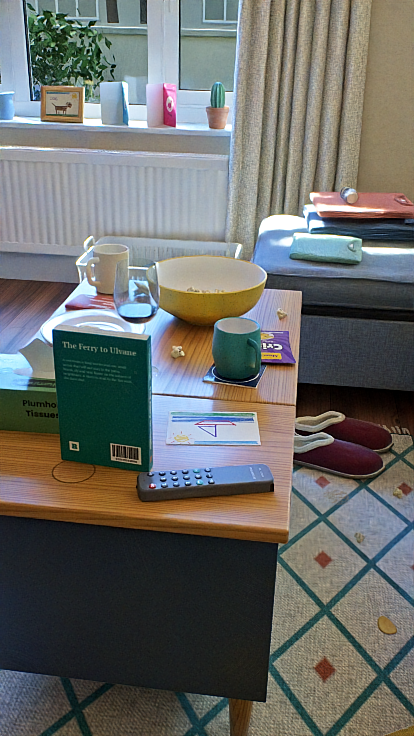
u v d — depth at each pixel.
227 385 1.261
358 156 2.673
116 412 0.982
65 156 2.777
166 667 1.050
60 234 2.914
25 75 2.927
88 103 2.957
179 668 1.047
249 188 2.720
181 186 2.769
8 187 2.862
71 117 2.817
